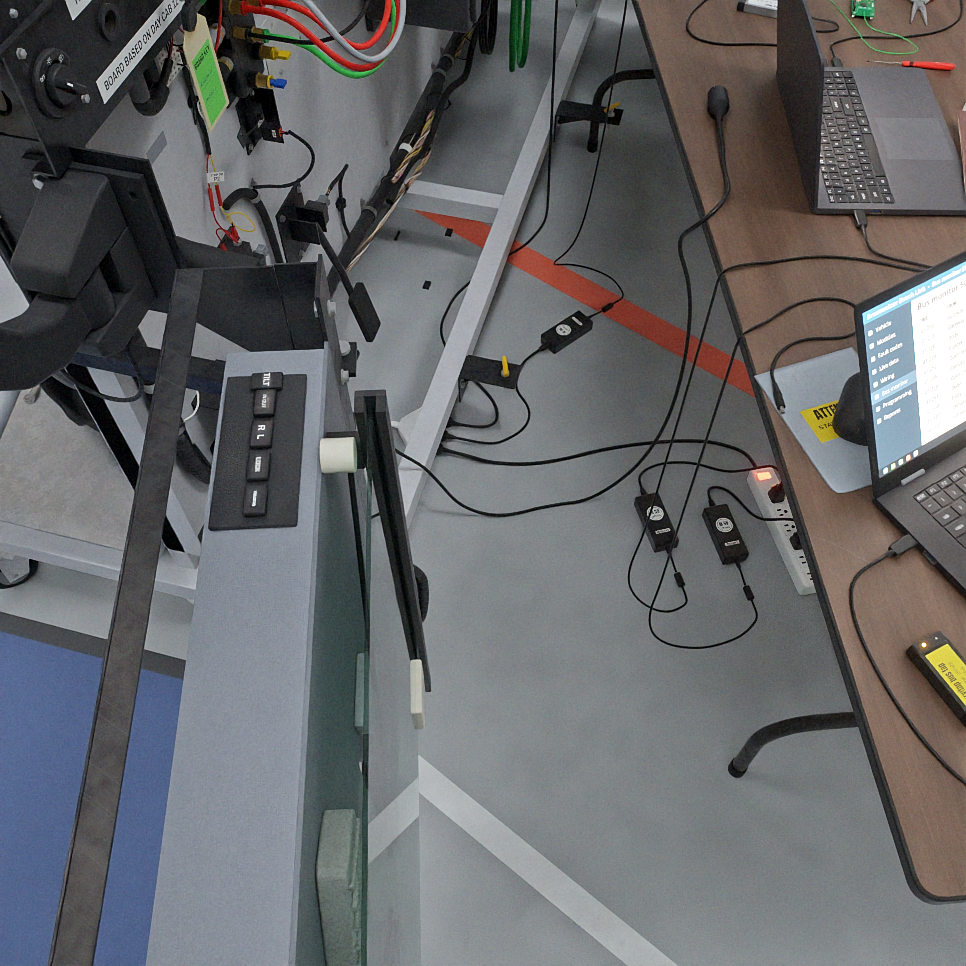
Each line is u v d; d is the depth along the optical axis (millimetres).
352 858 743
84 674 1779
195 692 732
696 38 1650
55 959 583
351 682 997
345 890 722
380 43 2035
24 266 902
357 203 2111
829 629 1040
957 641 1017
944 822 912
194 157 1388
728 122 1522
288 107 1660
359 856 768
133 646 700
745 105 1547
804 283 1319
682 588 1873
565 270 2383
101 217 930
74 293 915
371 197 2326
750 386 2170
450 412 1963
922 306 1038
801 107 1381
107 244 949
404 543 1052
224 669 742
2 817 1633
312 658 753
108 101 968
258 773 697
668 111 1552
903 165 1439
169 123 1304
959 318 1070
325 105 1817
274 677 739
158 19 1020
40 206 917
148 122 1255
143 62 1012
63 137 912
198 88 1073
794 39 1369
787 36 1430
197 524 1665
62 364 936
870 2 1705
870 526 1098
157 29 1022
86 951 586
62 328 924
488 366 1972
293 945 633
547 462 2047
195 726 717
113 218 950
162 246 992
